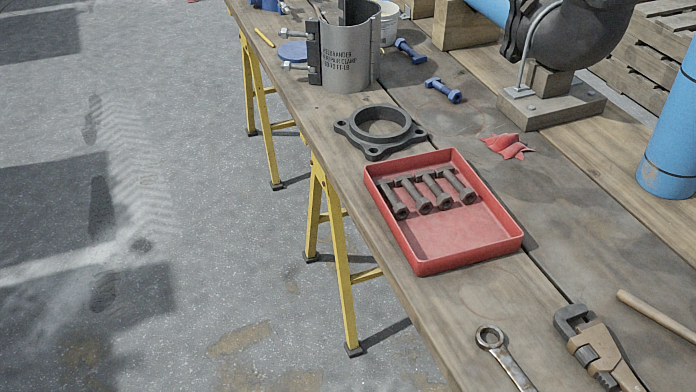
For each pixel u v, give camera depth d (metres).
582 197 1.208
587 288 1.021
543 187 1.233
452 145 1.352
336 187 1.271
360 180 1.254
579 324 0.961
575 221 1.152
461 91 1.539
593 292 1.014
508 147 1.319
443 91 1.511
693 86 1.053
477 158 1.313
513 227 1.092
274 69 1.636
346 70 1.485
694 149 1.113
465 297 1.006
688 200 1.200
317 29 1.455
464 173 1.245
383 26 1.685
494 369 0.897
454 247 1.091
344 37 1.424
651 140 1.188
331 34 1.429
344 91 1.527
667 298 1.003
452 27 1.672
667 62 2.748
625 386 0.852
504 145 1.319
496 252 1.063
